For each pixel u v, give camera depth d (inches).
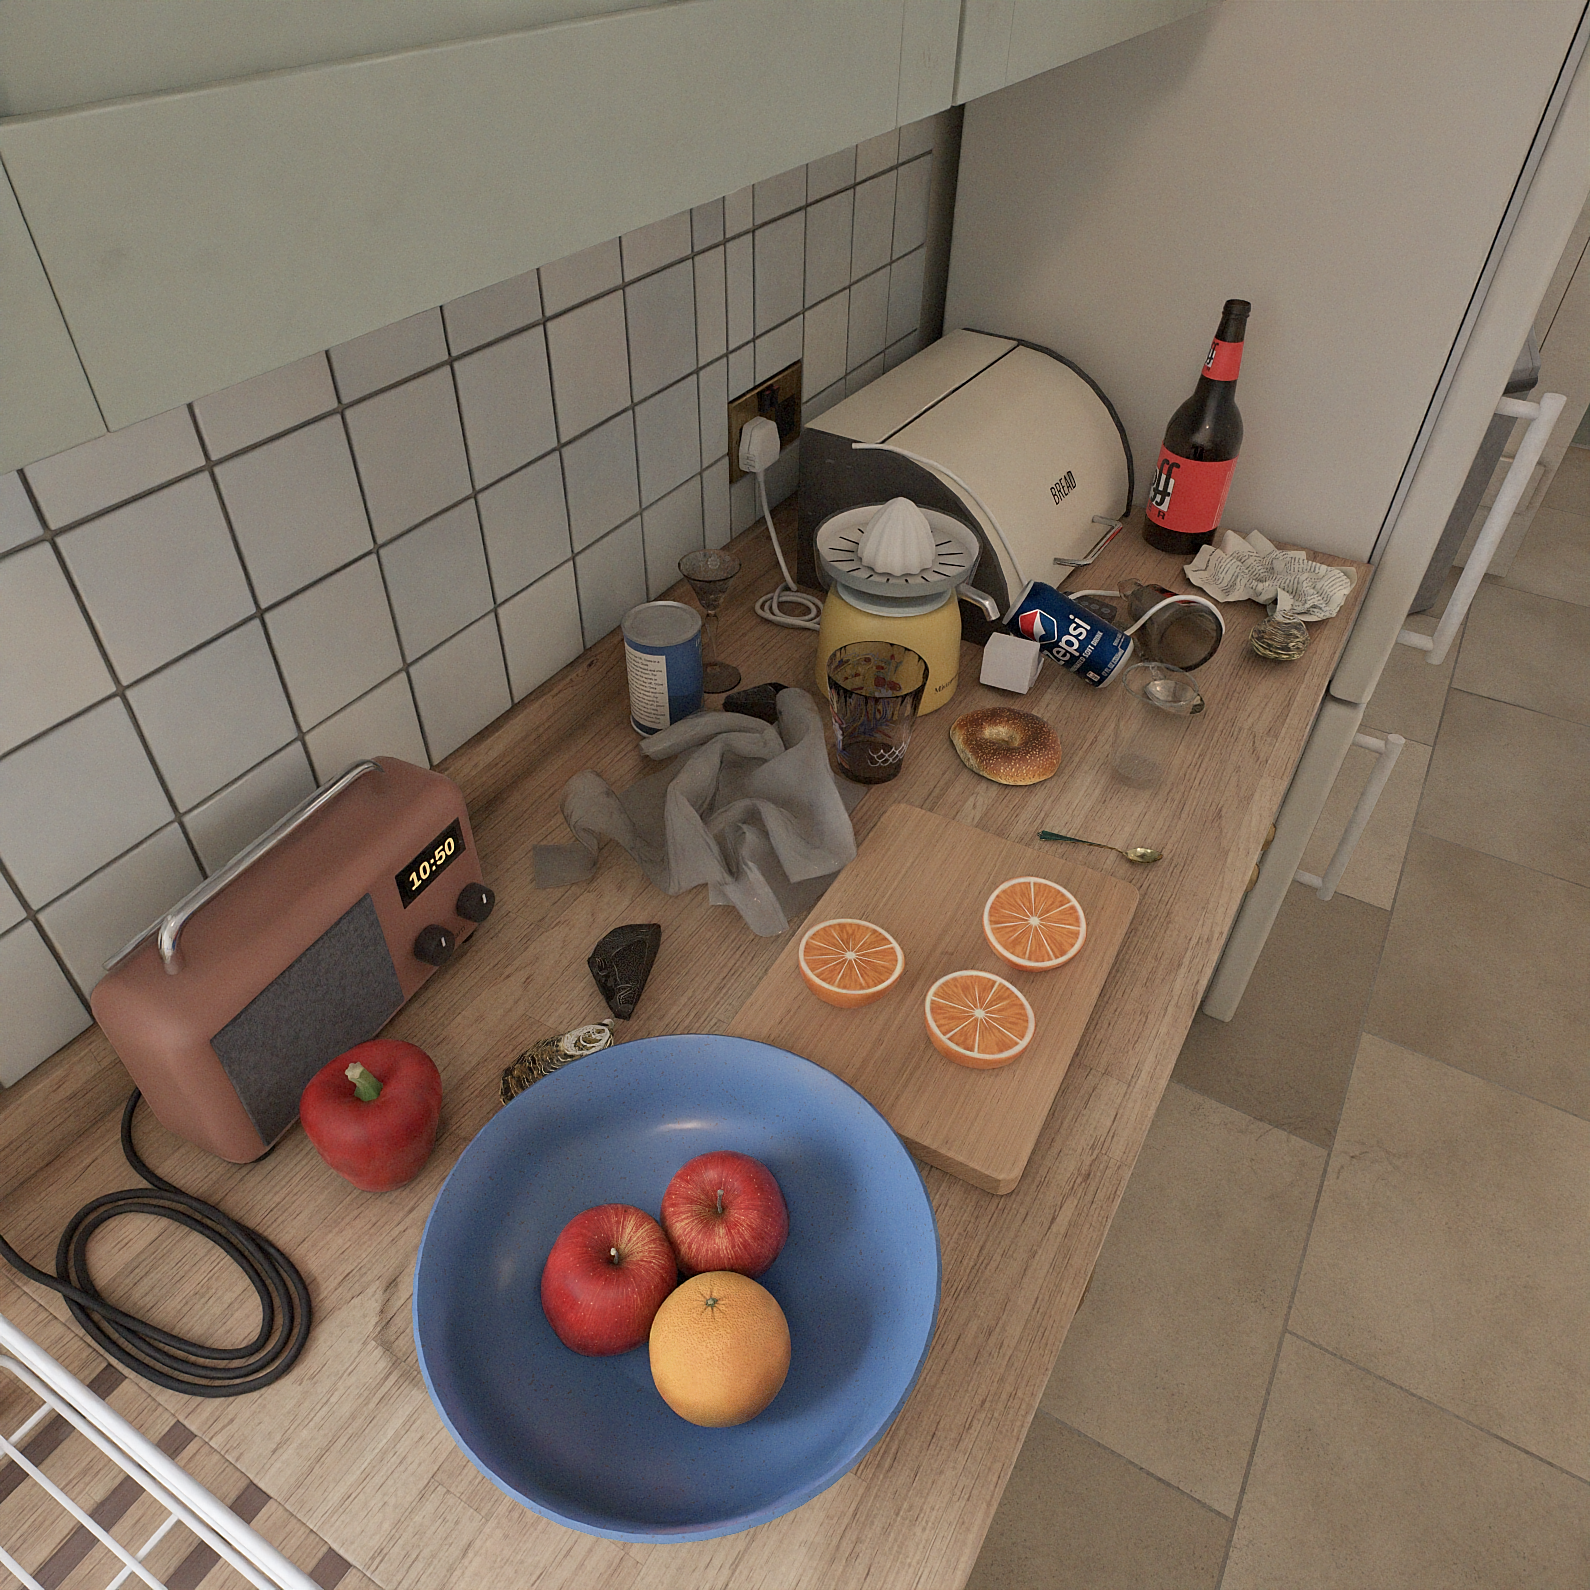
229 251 12.01
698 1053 28.10
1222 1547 54.00
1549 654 112.70
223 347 12.32
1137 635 48.24
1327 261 47.94
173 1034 24.81
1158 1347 61.03
